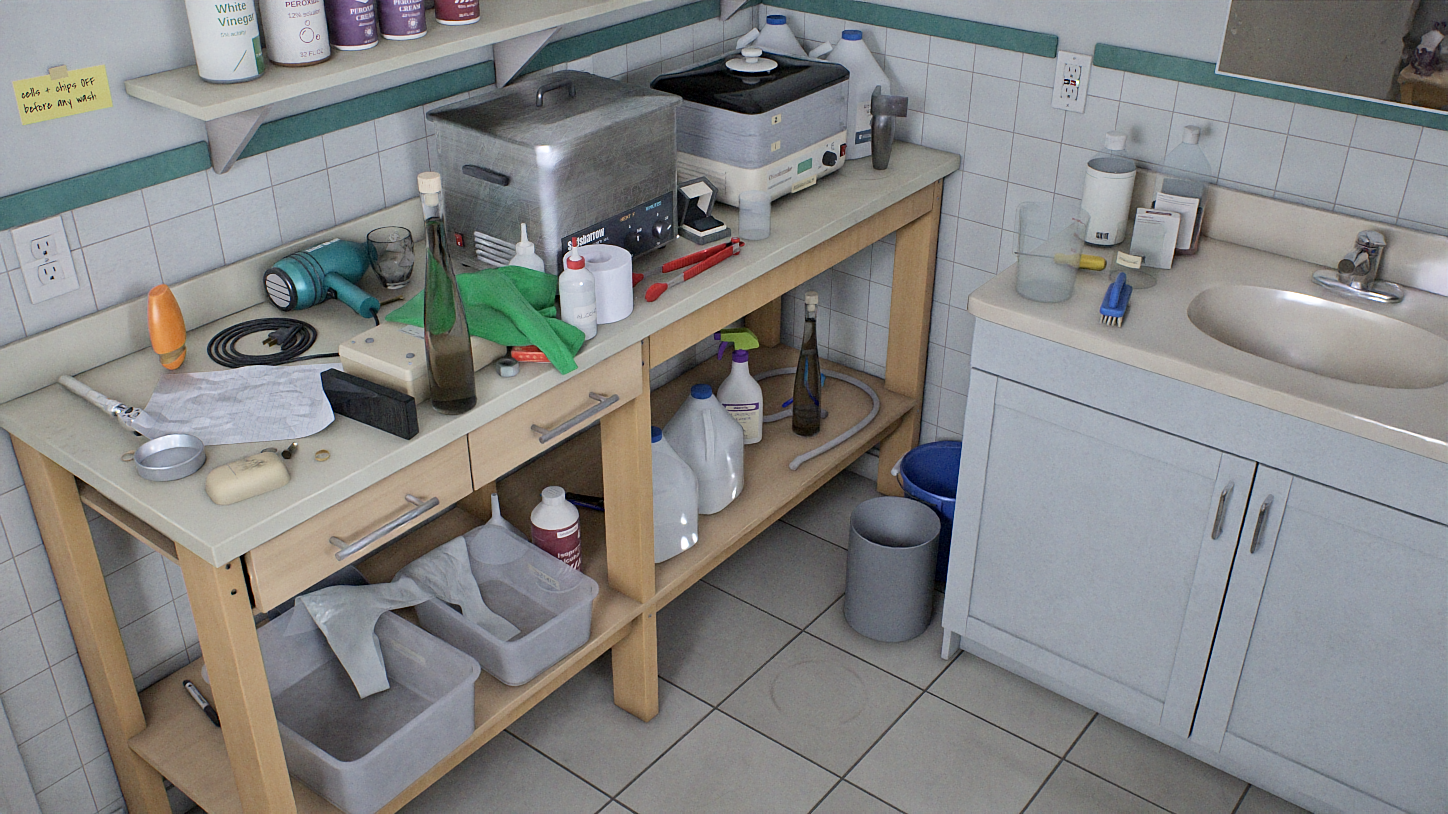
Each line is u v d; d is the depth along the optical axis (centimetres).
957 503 252.2
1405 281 232.4
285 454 172.5
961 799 240.1
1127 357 212.3
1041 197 273.2
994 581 255.0
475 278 199.1
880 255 305.2
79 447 175.1
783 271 244.2
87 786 218.9
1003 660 270.3
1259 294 232.8
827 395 310.4
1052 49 257.9
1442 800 213.7
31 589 199.3
